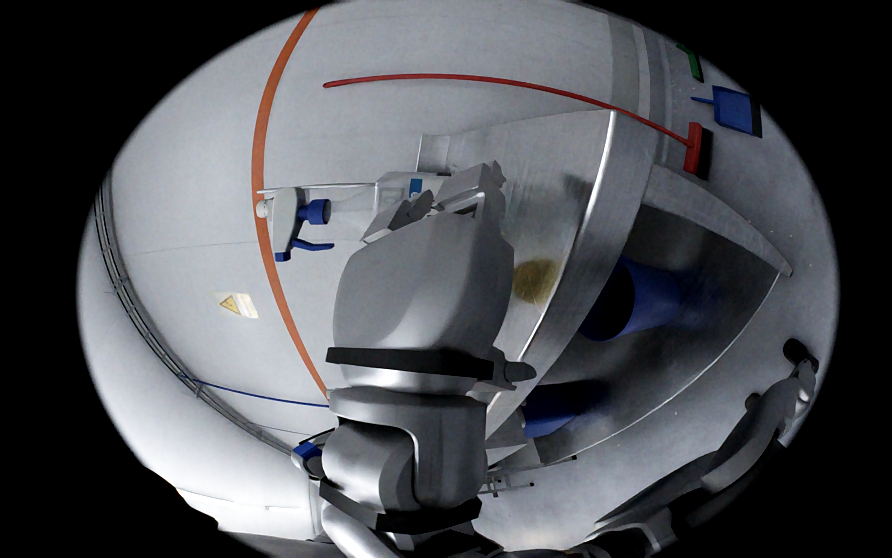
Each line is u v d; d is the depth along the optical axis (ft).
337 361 0.317
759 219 1.238
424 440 0.224
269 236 2.761
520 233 0.654
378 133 2.175
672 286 1.960
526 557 0.215
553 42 1.267
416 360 0.253
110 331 1.677
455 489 0.205
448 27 1.109
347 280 0.397
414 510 0.176
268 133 1.844
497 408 0.840
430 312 0.274
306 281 3.300
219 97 1.080
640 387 2.341
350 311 0.352
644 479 2.068
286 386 5.116
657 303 1.844
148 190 1.515
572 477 3.785
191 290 3.009
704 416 1.737
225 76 0.793
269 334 3.898
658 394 2.043
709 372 1.934
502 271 0.329
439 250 0.303
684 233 1.893
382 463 0.201
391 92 1.831
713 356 1.485
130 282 2.391
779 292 1.075
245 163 2.021
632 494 2.050
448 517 0.183
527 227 0.613
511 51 1.465
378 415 0.232
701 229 1.667
